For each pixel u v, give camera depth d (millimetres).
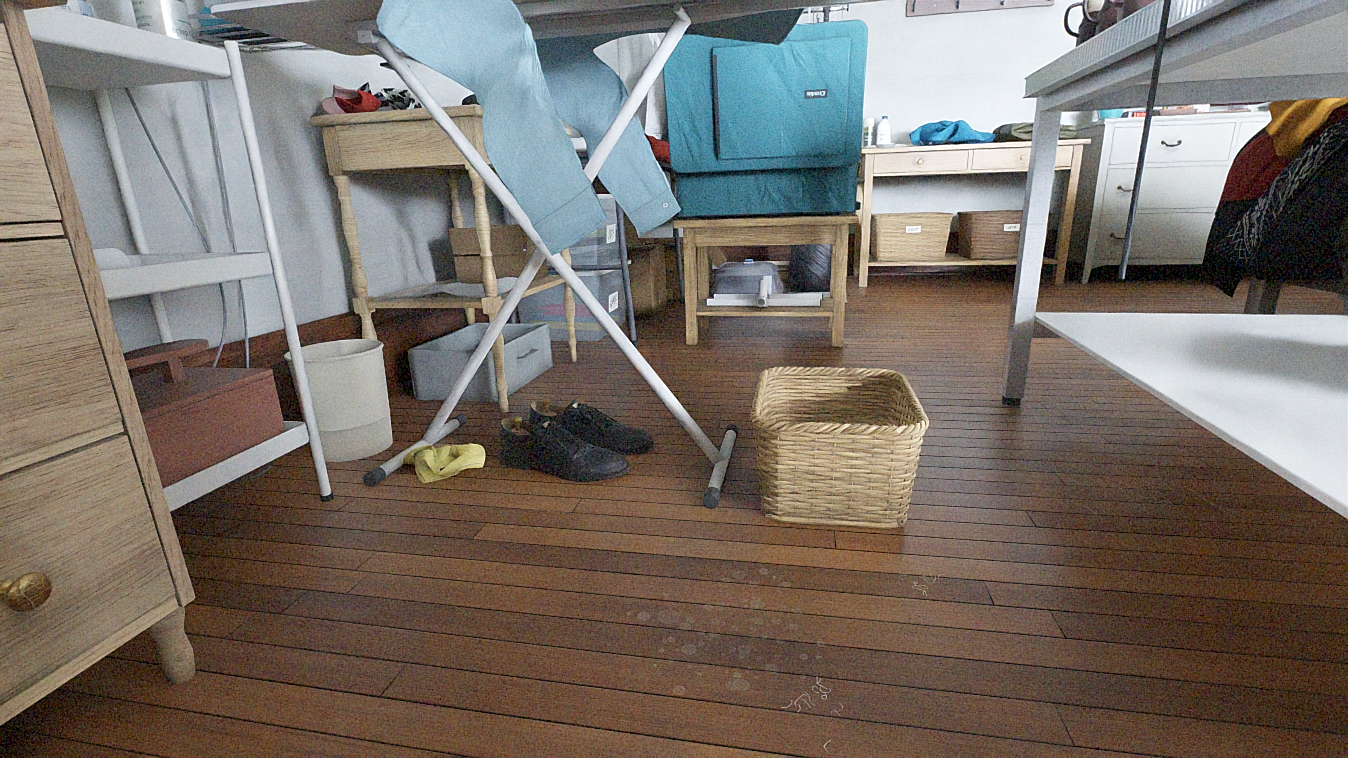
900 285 3682
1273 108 1969
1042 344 2214
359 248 1757
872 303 3128
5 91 553
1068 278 3738
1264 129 2059
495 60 909
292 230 1524
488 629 832
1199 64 1140
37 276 581
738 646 785
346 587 934
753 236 2238
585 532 1067
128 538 668
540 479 1277
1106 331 1345
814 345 2312
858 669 740
